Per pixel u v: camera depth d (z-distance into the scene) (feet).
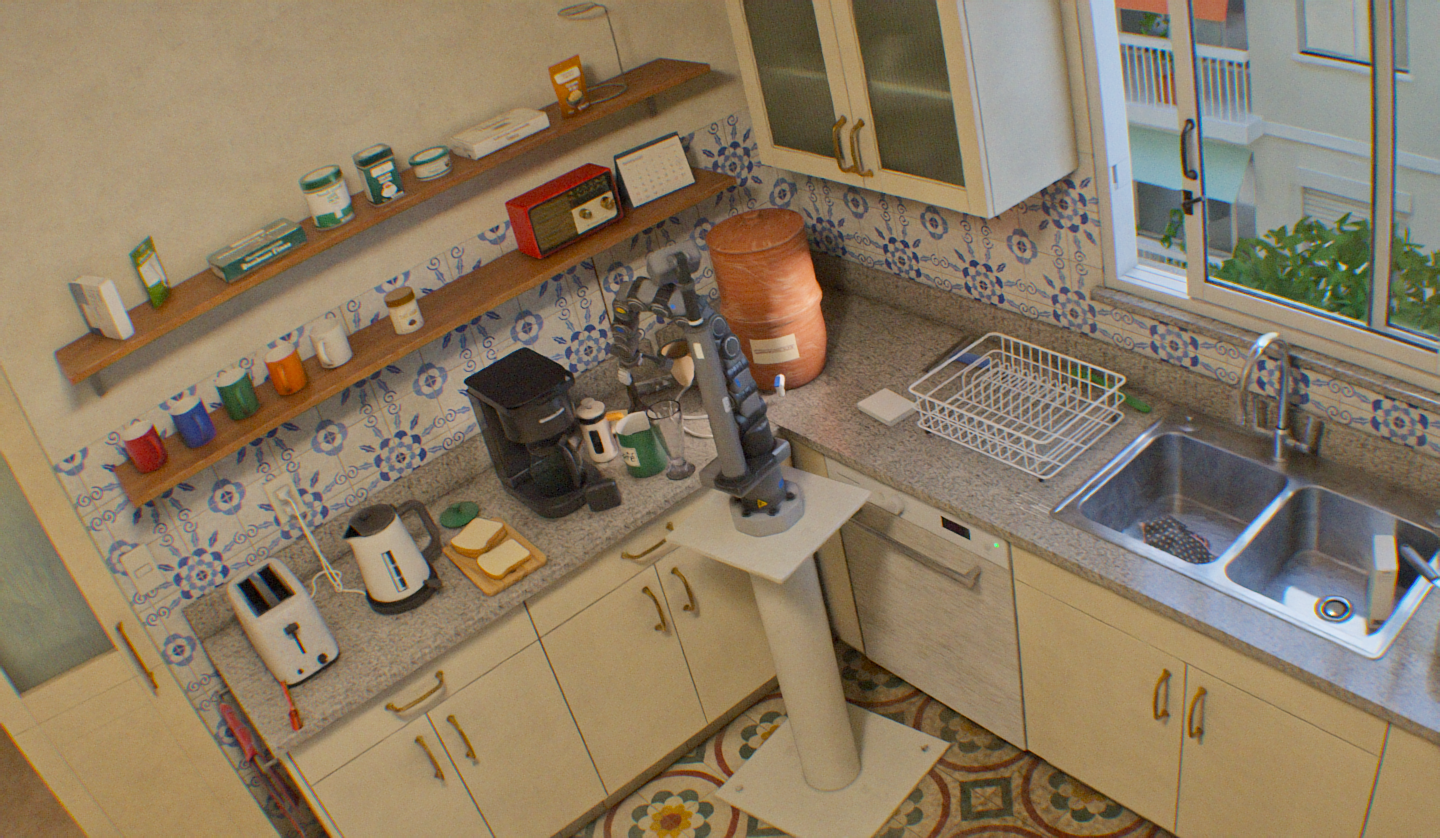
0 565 7.790
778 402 10.536
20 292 7.604
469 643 9.055
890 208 10.957
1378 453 7.877
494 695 9.359
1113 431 9.182
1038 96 8.404
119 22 7.462
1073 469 8.900
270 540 9.526
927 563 9.380
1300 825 7.601
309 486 9.620
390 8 8.763
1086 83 8.499
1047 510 8.573
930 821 10.046
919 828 10.009
